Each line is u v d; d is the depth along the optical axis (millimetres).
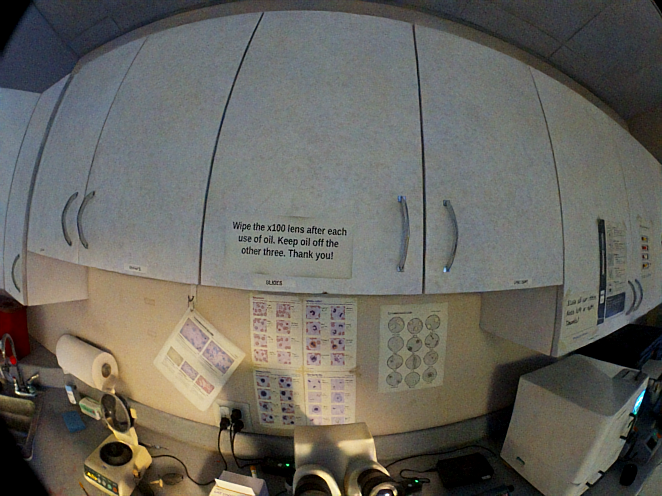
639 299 460
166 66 312
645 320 976
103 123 275
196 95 322
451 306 703
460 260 372
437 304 694
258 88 343
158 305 548
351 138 361
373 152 364
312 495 125
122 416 322
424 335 678
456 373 685
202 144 319
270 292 619
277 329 610
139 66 298
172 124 310
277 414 577
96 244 261
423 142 384
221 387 543
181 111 315
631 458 220
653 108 837
